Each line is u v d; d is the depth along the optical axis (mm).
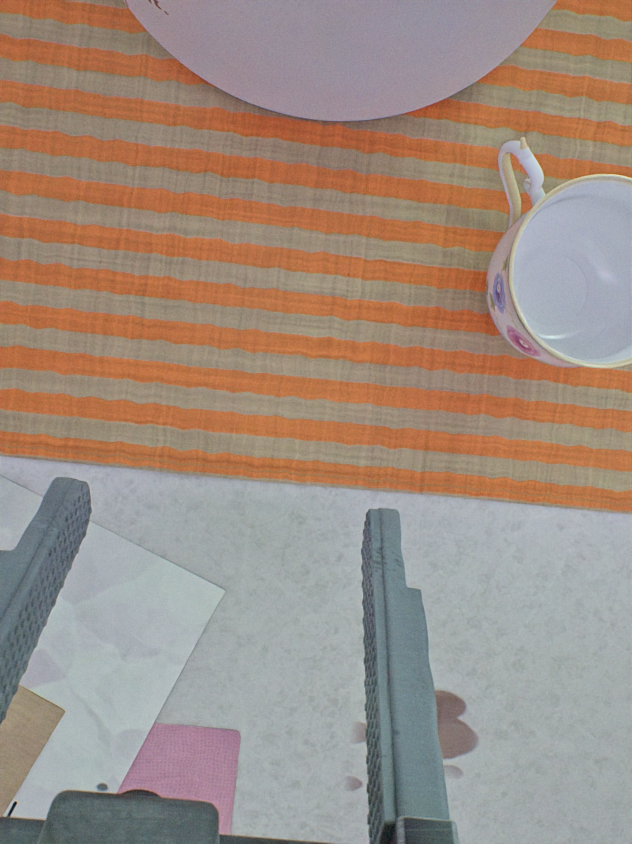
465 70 338
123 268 389
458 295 401
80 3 379
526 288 388
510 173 342
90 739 403
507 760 420
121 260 389
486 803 421
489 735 419
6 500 393
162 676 404
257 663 408
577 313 390
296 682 410
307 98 342
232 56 317
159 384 394
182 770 409
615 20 396
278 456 400
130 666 403
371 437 403
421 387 403
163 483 399
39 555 224
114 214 387
